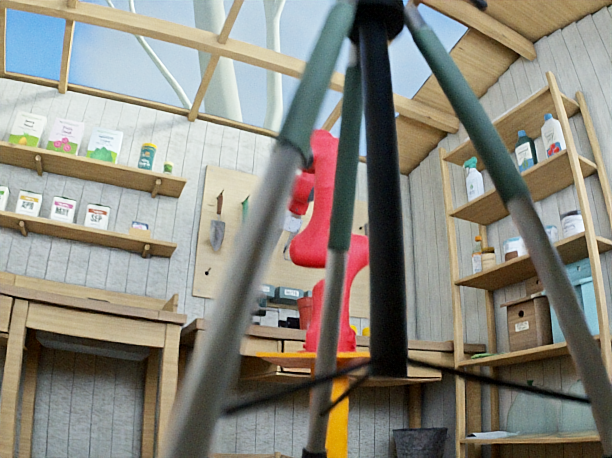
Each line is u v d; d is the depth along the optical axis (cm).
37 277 185.8
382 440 234.3
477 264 206.1
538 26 199.4
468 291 233.5
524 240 39.2
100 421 179.0
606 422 31.1
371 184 43.4
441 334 246.1
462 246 244.0
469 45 217.3
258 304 162.6
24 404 162.0
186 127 242.5
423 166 289.0
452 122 259.5
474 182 214.2
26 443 157.0
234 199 240.5
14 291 130.7
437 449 201.4
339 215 53.8
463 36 213.3
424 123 264.5
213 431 23.4
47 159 189.8
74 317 140.6
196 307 215.2
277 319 231.3
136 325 149.2
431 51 47.4
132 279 205.7
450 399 228.4
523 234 39.1
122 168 199.4
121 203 214.2
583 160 163.2
